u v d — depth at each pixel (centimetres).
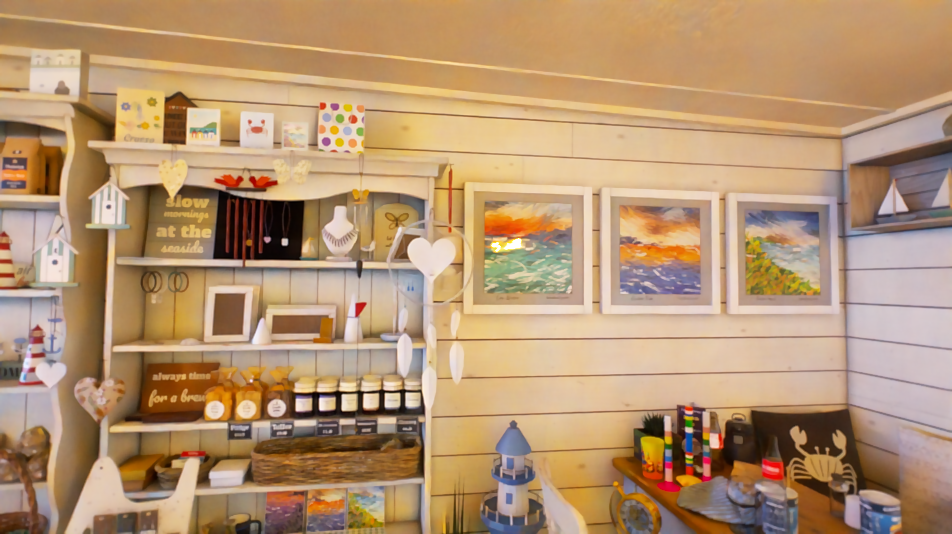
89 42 167.4
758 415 208.9
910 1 126.4
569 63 168.9
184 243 174.9
